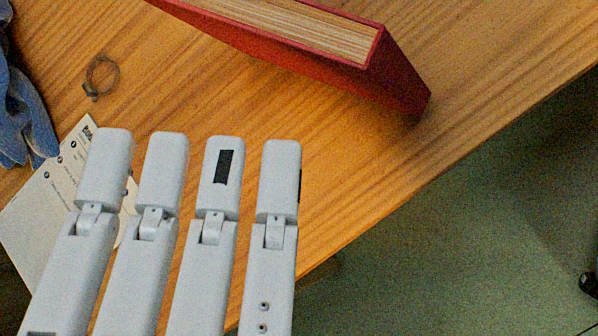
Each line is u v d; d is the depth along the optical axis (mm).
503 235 1229
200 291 145
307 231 497
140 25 575
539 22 425
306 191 498
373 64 272
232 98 530
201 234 159
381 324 1333
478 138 441
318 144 494
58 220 610
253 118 521
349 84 390
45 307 140
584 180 1168
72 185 602
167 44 561
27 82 594
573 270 1173
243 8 296
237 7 297
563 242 1181
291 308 144
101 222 159
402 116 465
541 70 424
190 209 546
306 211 498
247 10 295
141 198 162
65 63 615
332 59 273
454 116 448
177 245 552
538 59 424
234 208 163
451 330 1269
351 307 1364
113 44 588
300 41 281
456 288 1266
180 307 142
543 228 1197
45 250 616
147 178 166
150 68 569
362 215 477
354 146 481
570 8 416
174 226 162
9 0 651
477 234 1250
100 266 154
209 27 373
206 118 541
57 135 617
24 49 640
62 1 618
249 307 143
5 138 576
